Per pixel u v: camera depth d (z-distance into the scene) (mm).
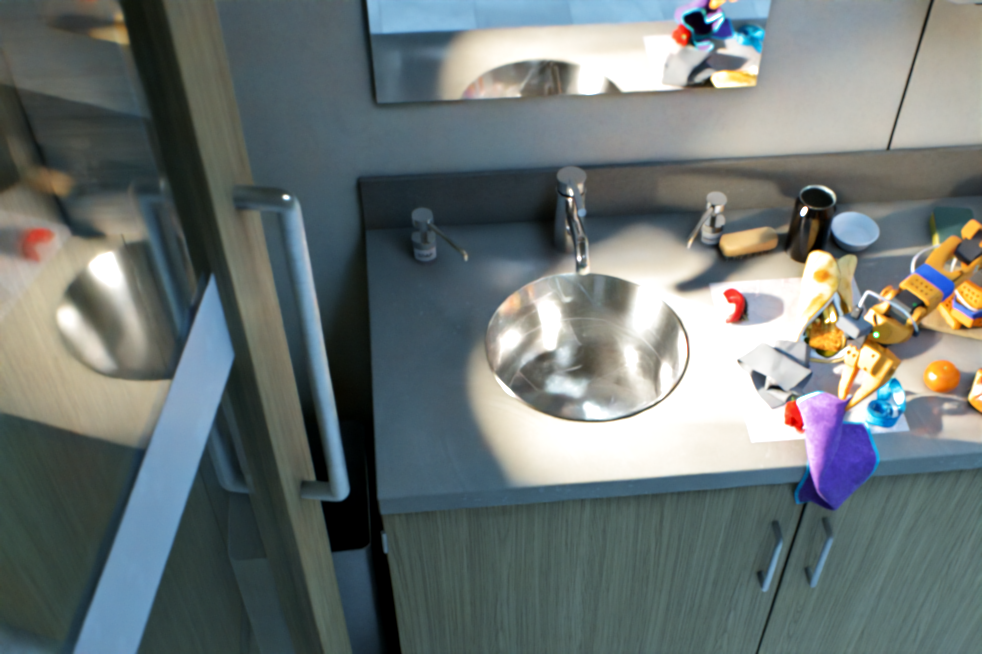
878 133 2026
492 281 1984
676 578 2021
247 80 1809
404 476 1751
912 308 1682
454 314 1939
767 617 2178
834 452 1770
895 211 2114
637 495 1821
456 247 1907
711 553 1972
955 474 1875
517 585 1980
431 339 1906
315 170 1952
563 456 1782
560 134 1952
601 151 1988
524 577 1963
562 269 2005
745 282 2001
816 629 2218
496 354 1956
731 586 2062
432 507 1759
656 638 2174
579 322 2057
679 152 2009
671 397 1854
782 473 1794
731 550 1972
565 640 2141
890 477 1861
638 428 1817
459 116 1903
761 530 1936
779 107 1961
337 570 2224
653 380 2036
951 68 1940
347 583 2262
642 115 1942
